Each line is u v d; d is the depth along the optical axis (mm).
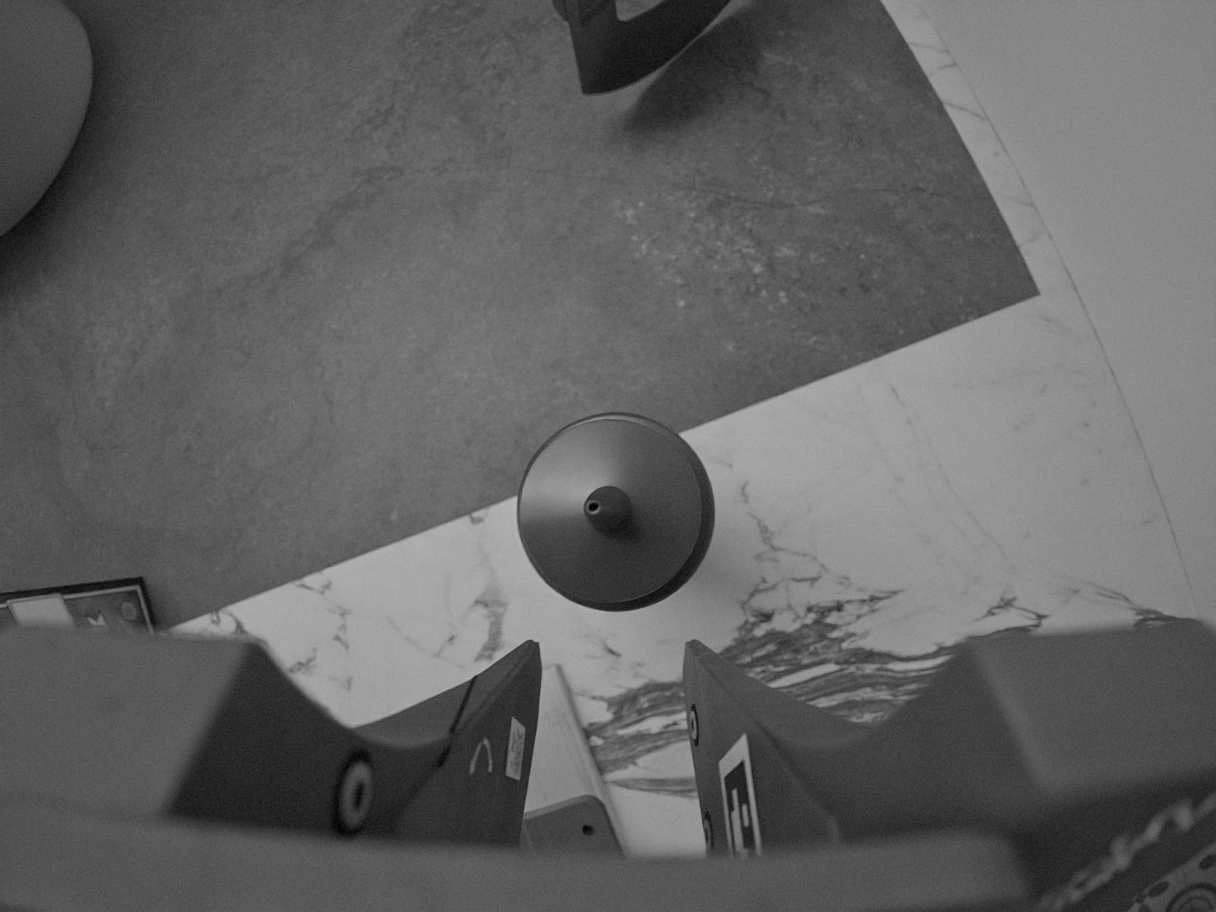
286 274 372
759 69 355
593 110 362
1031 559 318
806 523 331
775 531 332
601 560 164
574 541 165
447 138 369
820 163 347
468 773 80
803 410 336
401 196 369
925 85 345
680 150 355
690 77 358
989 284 332
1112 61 237
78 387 381
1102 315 313
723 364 342
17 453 382
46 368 385
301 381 364
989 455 325
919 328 334
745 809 84
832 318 339
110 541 369
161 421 372
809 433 335
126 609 341
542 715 326
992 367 329
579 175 359
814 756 61
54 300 389
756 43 357
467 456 351
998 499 322
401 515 352
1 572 376
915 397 331
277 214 376
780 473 335
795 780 64
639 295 350
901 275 337
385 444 356
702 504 177
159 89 396
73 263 390
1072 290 327
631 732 330
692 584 334
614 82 335
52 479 377
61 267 391
